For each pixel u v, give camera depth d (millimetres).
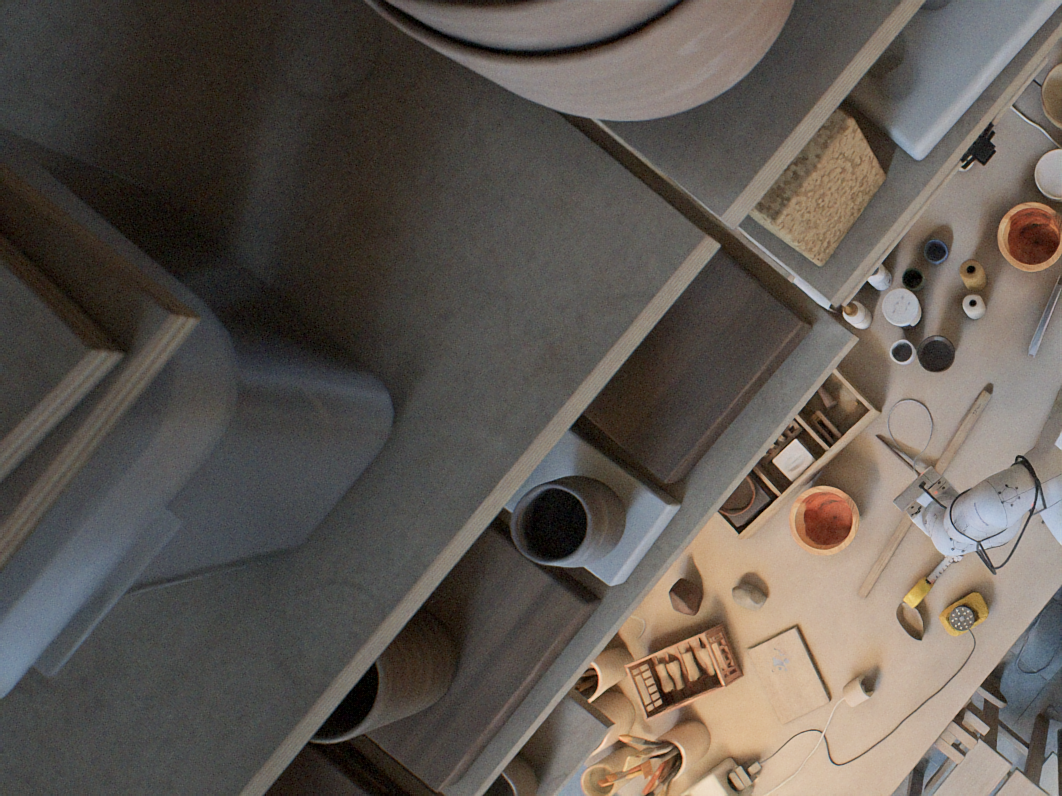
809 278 583
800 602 1541
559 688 670
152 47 393
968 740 1557
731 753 1532
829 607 1541
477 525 395
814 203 509
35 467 234
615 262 390
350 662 385
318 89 393
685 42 302
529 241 390
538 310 389
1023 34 570
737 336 650
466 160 392
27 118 392
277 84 393
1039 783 1931
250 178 391
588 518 590
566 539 638
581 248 390
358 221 391
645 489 653
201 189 391
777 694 1524
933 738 1533
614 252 390
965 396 1553
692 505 674
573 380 388
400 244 390
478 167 391
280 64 393
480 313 389
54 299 230
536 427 388
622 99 322
